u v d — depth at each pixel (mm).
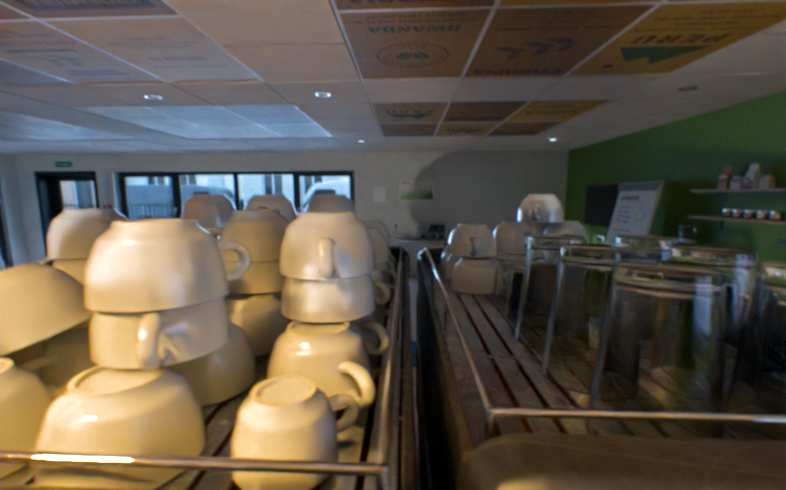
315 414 218
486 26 1729
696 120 3654
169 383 234
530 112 3542
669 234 4019
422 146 5926
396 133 4730
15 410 231
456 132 4664
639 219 3853
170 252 242
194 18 1628
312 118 3751
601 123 4046
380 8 1564
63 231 426
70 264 431
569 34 1821
